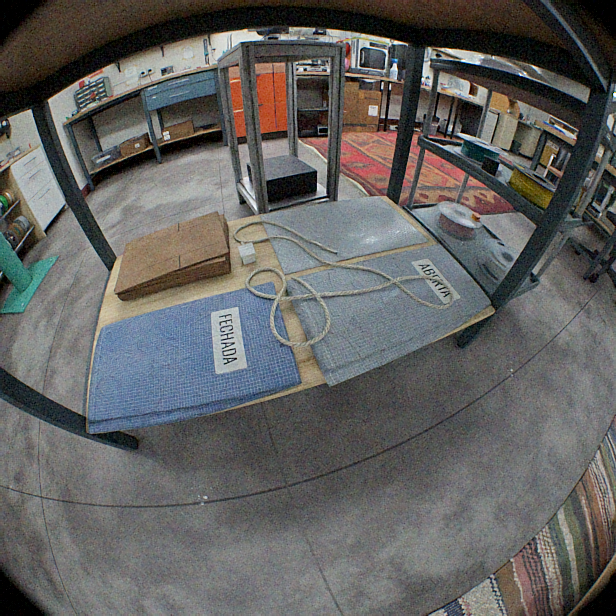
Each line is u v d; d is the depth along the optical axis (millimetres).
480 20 164
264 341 473
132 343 462
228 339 476
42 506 286
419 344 476
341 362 448
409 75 489
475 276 685
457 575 286
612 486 249
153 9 141
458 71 403
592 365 608
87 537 289
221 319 505
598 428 436
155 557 319
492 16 127
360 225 741
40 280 941
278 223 741
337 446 552
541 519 318
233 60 508
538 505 353
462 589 250
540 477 410
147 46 251
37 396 238
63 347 690
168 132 1843
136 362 435
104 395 381
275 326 492
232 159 1039
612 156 759
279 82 1683
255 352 458
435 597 253
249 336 480
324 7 284
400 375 668
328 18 318
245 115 619
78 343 708
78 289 893
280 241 683
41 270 1004
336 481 496
